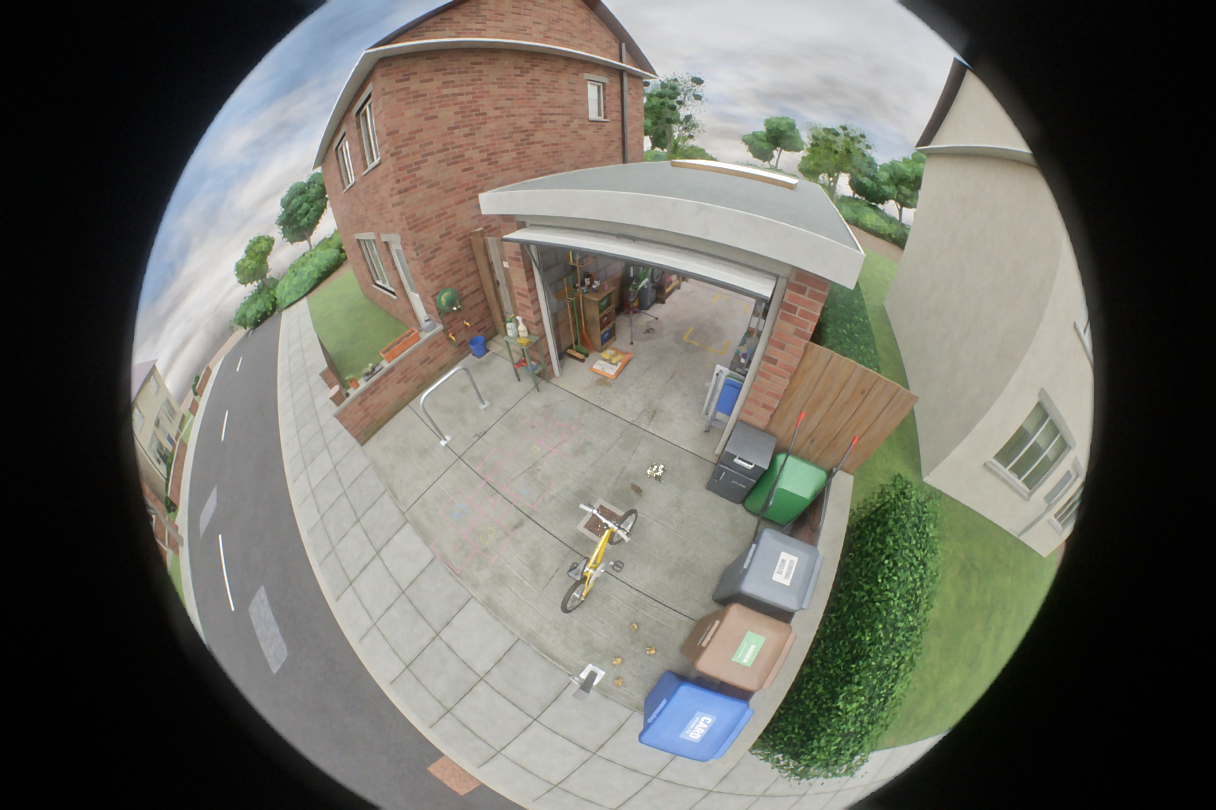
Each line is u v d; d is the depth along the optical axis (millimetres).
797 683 1108
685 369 4185
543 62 2675
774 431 2384
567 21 2238
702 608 2077
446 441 3393
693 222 1575
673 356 4387
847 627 1123
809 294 1519
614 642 1908
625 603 2162
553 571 2376
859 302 2836
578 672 1704
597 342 4380
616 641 1914
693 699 938
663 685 1360
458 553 2437
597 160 4945
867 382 1584
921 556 1008
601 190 1875
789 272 1521
